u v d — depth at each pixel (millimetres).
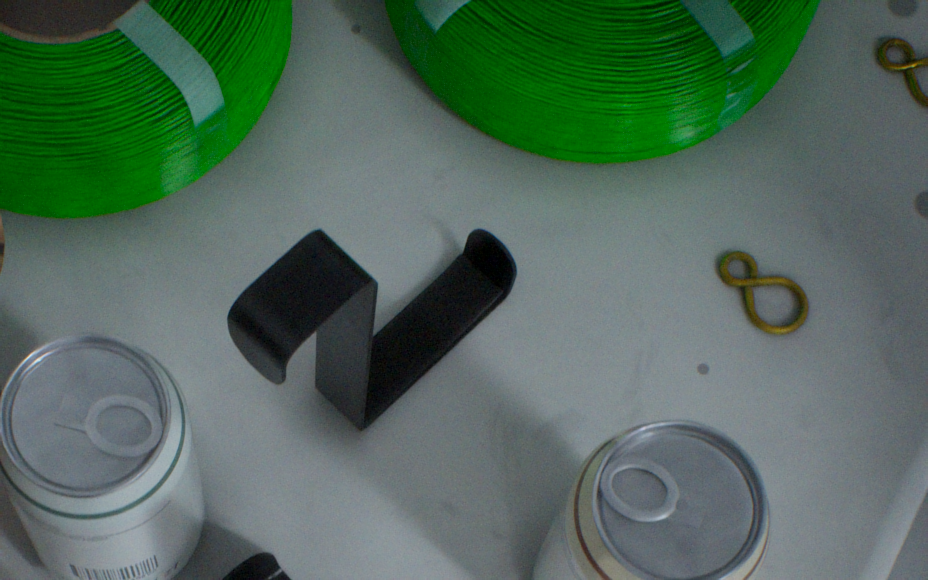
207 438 694
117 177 685
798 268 713
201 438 694
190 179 712
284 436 694
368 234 717
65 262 713
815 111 732
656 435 570
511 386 700
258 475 690
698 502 561
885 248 716
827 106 732
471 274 707
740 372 702
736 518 561
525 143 712
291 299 552
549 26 677
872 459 692
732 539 559
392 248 715
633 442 570
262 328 552
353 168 725
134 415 569
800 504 687
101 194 695
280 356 552
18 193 695
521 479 690
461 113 722
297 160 725
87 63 674
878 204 721
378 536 684
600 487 566
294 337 549
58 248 715
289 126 729
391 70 736
